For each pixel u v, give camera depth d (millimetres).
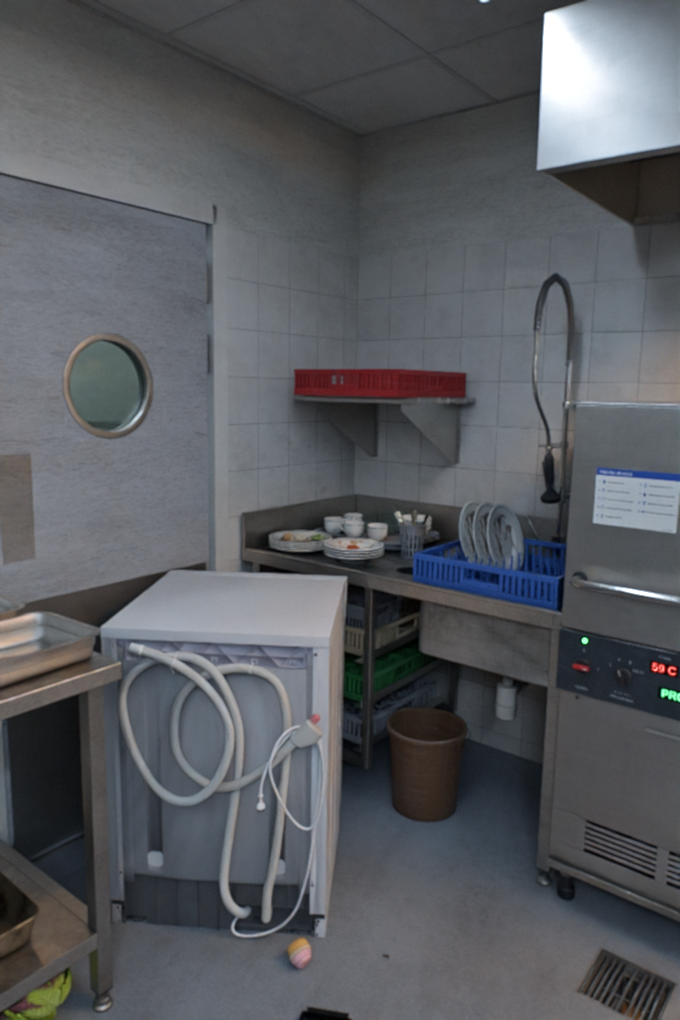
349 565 2673
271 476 3006
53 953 1674
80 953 1708
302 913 2052
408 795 2586
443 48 2378
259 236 2808
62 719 2360
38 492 2212
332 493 3334
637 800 2001
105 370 4162
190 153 2514
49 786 2349
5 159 2022
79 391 4049
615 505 1935
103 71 2229
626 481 1911
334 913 2128
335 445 3313
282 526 3043
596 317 2673
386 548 2885
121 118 2293
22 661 1536
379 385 2679
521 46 2355
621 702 1986
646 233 2536
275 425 2991
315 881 1994
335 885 2249
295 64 2514
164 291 2491
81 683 1596
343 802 2701
